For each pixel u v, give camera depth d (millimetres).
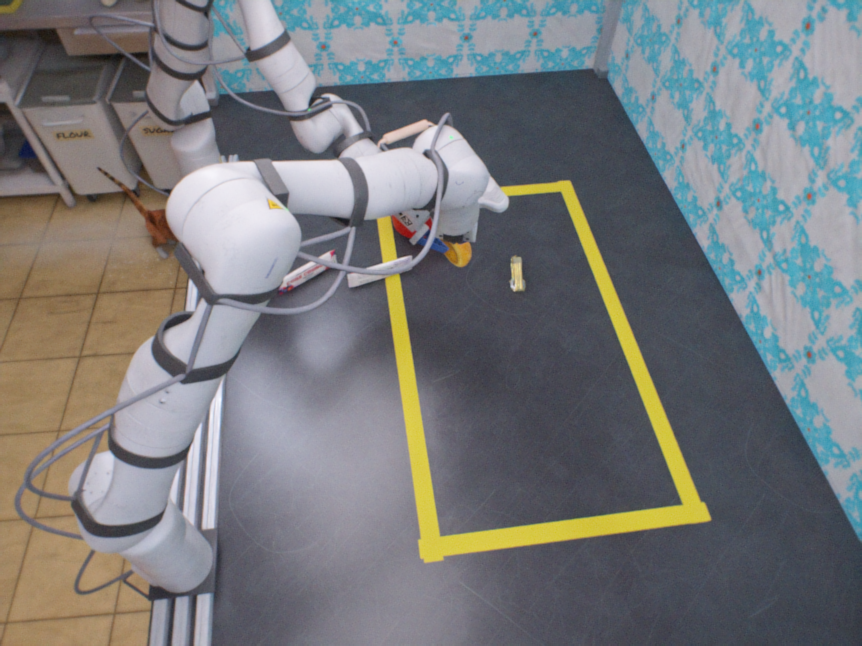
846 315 1043
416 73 1854
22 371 2257
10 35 2666
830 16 1005
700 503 1097
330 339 1298
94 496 725
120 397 643
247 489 1102
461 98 1817
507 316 1341
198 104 1254
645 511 1088
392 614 983
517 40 1815
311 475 1119
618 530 1067
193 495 1073
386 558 1034
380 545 1047
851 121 987
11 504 1961
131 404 578
